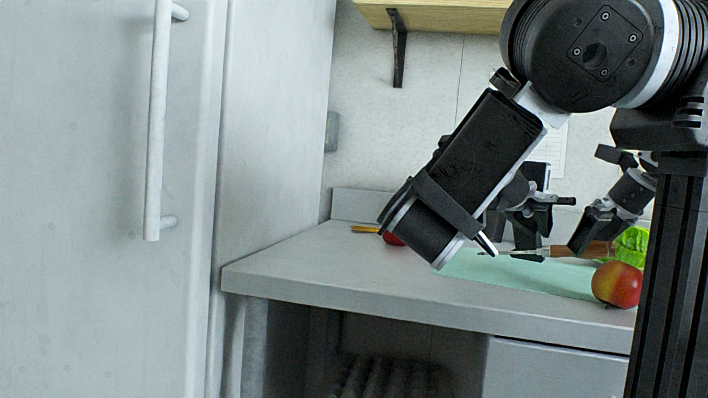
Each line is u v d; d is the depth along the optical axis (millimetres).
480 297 732
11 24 774
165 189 736
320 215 1402
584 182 1243
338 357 1292
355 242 1073
